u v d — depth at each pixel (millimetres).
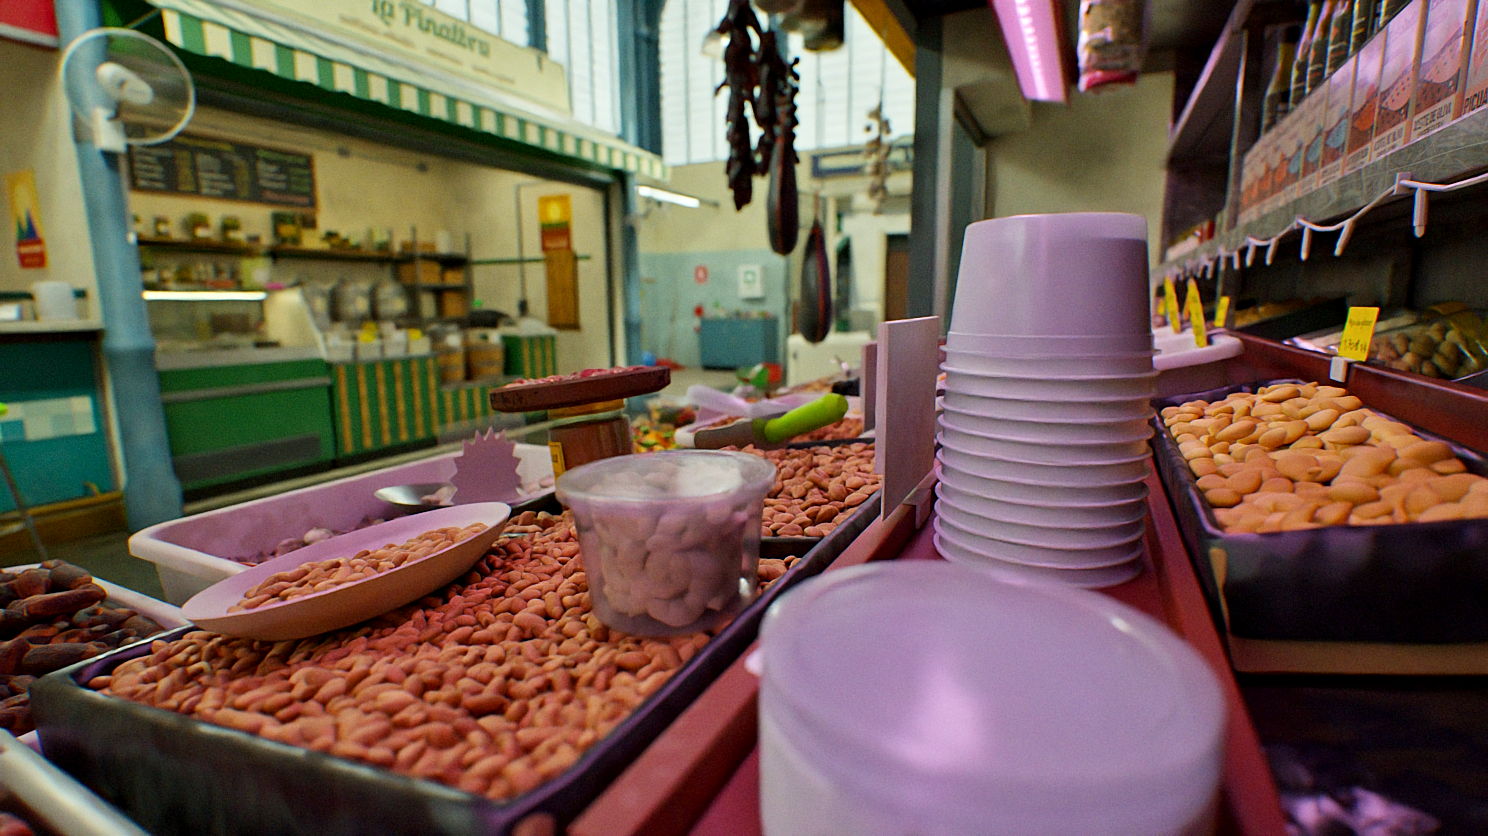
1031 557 362
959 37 3012
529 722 276
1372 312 544
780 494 594
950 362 395
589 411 644
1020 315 352
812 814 165
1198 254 1535
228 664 365
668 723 247
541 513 648
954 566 390
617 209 7044
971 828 145
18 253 3746
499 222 7798
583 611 394
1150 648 296
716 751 211
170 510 3546
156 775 286
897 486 425
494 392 624
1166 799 153
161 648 385
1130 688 199
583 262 7340
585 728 268
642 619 364
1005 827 145
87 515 3472
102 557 3167
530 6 9386
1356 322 574
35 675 482
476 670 323
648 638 346
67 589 585
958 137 4038
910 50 3474
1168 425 540
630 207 6957
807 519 489
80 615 550
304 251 6762
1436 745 231
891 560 399
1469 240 1067
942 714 188
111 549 3270
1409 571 259
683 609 348
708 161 11539
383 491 872
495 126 4724
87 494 3479
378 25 4634
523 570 453
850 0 2884
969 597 349
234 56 3284
